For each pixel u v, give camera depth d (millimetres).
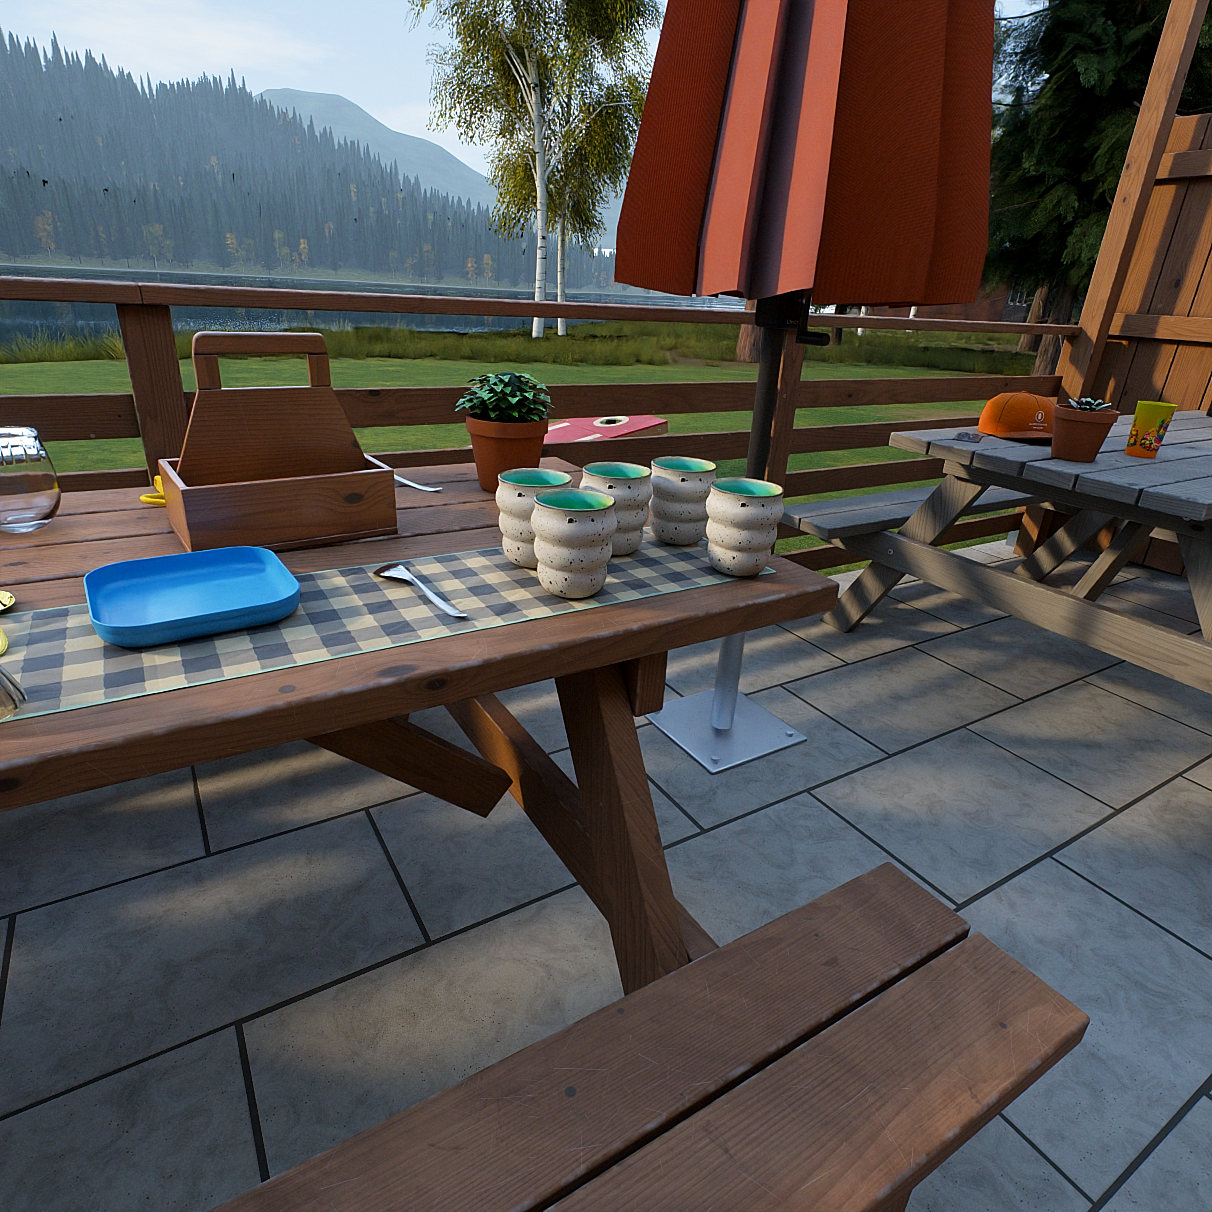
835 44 1085
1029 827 1659
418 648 673
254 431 892
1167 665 1711
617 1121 601
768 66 1177
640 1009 695
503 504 832
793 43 1234
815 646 2464
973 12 1215
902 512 2410
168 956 1228
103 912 1304
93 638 655
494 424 1113
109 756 522
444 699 652
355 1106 1025
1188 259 2965
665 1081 633
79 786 518
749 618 826
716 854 1524
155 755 538
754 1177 568
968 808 1710
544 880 1431
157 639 638
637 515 899
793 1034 681
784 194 1246
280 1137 983
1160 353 3098
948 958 770
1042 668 2405
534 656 687
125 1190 917
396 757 989
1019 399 1944
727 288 1295
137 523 949
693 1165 574
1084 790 1800
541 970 1243
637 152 1329
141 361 1471
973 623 2718
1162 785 1838
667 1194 554
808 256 1150
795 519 2301
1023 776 1839
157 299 1428
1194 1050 1173
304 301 1561
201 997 1163
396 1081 1059
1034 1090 1099
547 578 779
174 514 884
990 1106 633
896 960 763
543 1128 592
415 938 1289
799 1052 665
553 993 1204
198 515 819
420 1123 591
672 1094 623
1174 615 2901
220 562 808
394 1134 582
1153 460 1780
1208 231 2896
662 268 1416
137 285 1405
